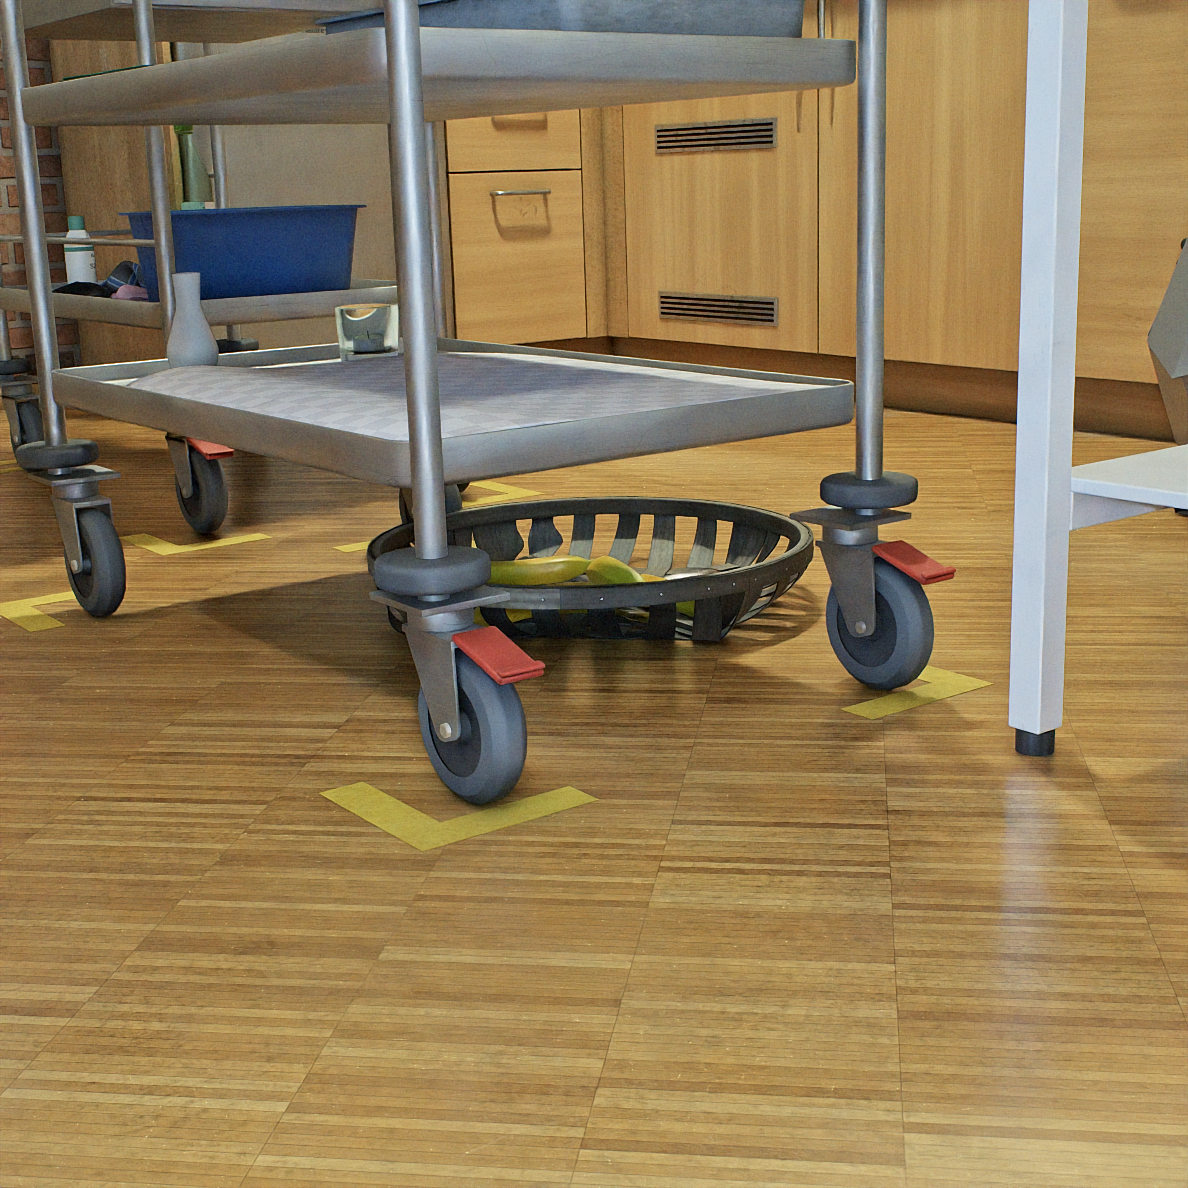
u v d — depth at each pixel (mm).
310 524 2446
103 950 1093
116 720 1568
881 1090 898
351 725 1532
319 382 1691
